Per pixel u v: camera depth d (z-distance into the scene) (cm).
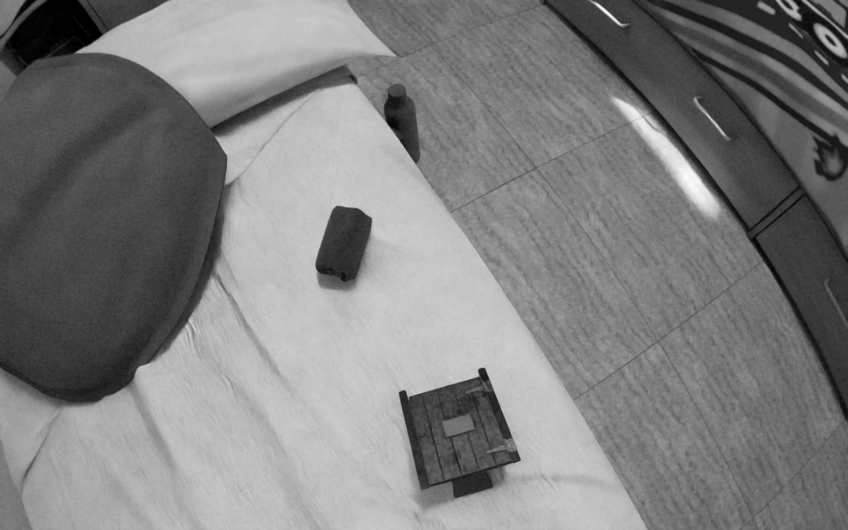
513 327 67.3
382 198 71.1
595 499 60.9
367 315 67.5
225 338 67.9
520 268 114.4
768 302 109.4
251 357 66.4
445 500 61.9
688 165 118.5
